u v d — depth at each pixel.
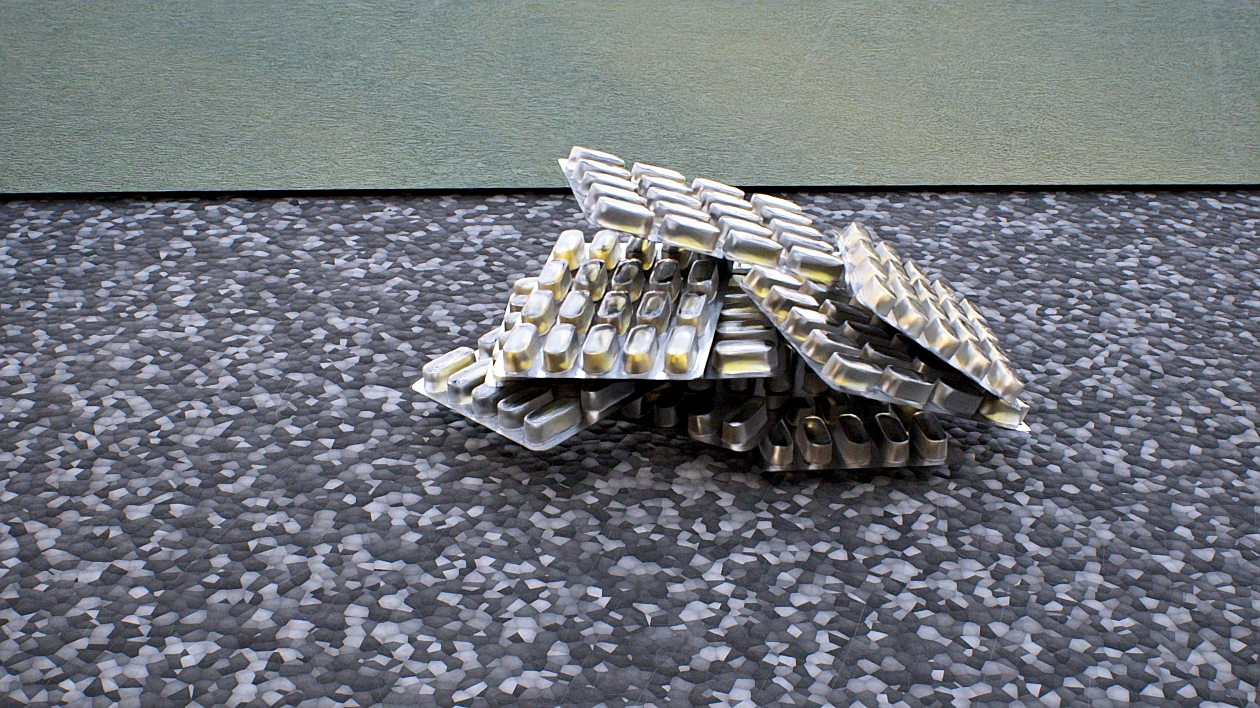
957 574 0.650
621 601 0.624
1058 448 0.742
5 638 0.585
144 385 0.750
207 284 0.845
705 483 0.701
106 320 0.805
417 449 0.713
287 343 0.793
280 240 0.898
